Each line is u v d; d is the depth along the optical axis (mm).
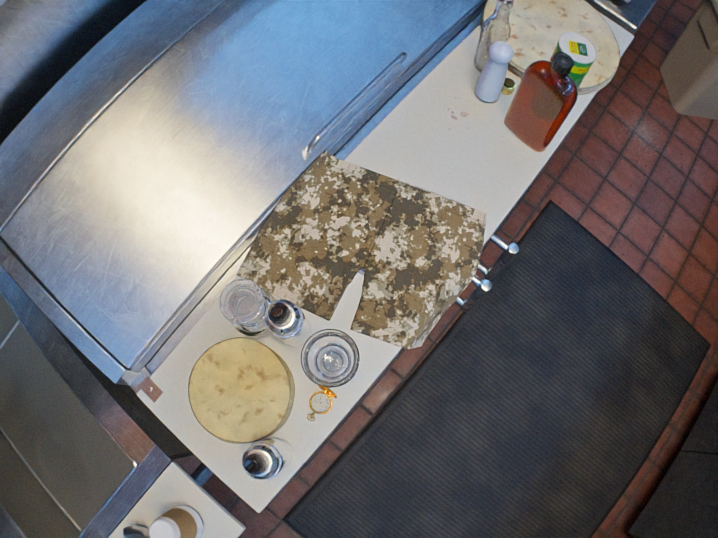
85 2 694
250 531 1484
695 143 1833
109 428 747
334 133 787
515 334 1630
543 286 1672
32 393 920
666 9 2059
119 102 702
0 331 925
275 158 763
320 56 786
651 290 1655
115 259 697
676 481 1288
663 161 1808
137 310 703
